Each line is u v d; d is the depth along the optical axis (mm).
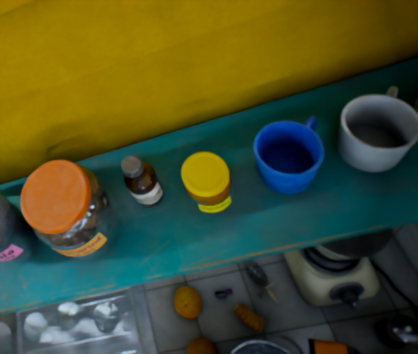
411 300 893
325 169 585
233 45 550
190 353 968
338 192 562
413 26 568
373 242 677
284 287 994
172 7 480
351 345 889
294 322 949
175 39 526
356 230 530
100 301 1141
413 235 859
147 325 1059
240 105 678
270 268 1028
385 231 680
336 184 569
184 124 704
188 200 635
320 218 553
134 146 726
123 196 681
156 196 620
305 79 640
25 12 457
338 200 557
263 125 657
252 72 606
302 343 923
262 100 674
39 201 569
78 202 545
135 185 589
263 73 612
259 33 537
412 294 898
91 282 622
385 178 550
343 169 576
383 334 843
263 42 554
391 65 632
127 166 569
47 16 466
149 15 485
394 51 610
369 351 873
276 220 572
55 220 543
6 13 455
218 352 972
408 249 904
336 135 605
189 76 594
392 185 542
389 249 957
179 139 700
